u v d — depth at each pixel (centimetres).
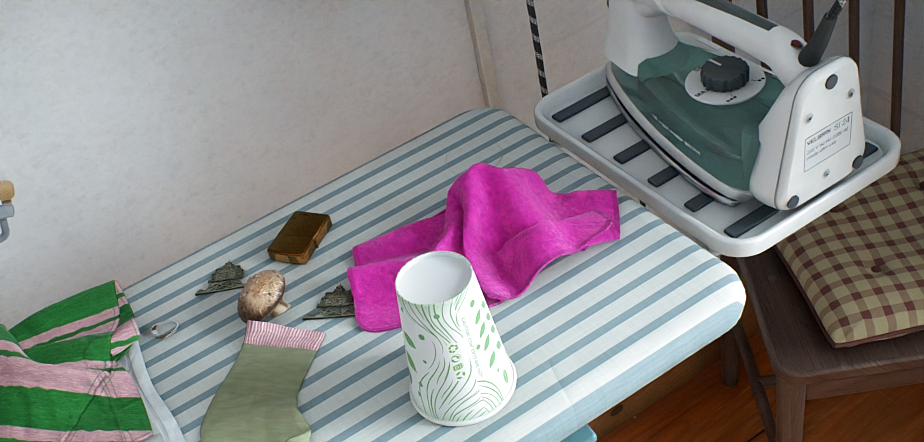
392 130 124.6
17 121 100.1
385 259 88.5
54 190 105.5
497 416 74.3
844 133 82.3
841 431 169.4
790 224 84.5
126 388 82.3
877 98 172.1
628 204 89.0
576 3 130.2
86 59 100.7
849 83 79.5
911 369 125.8
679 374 180.7
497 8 124.0
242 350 83.9
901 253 127.4
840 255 128.3
